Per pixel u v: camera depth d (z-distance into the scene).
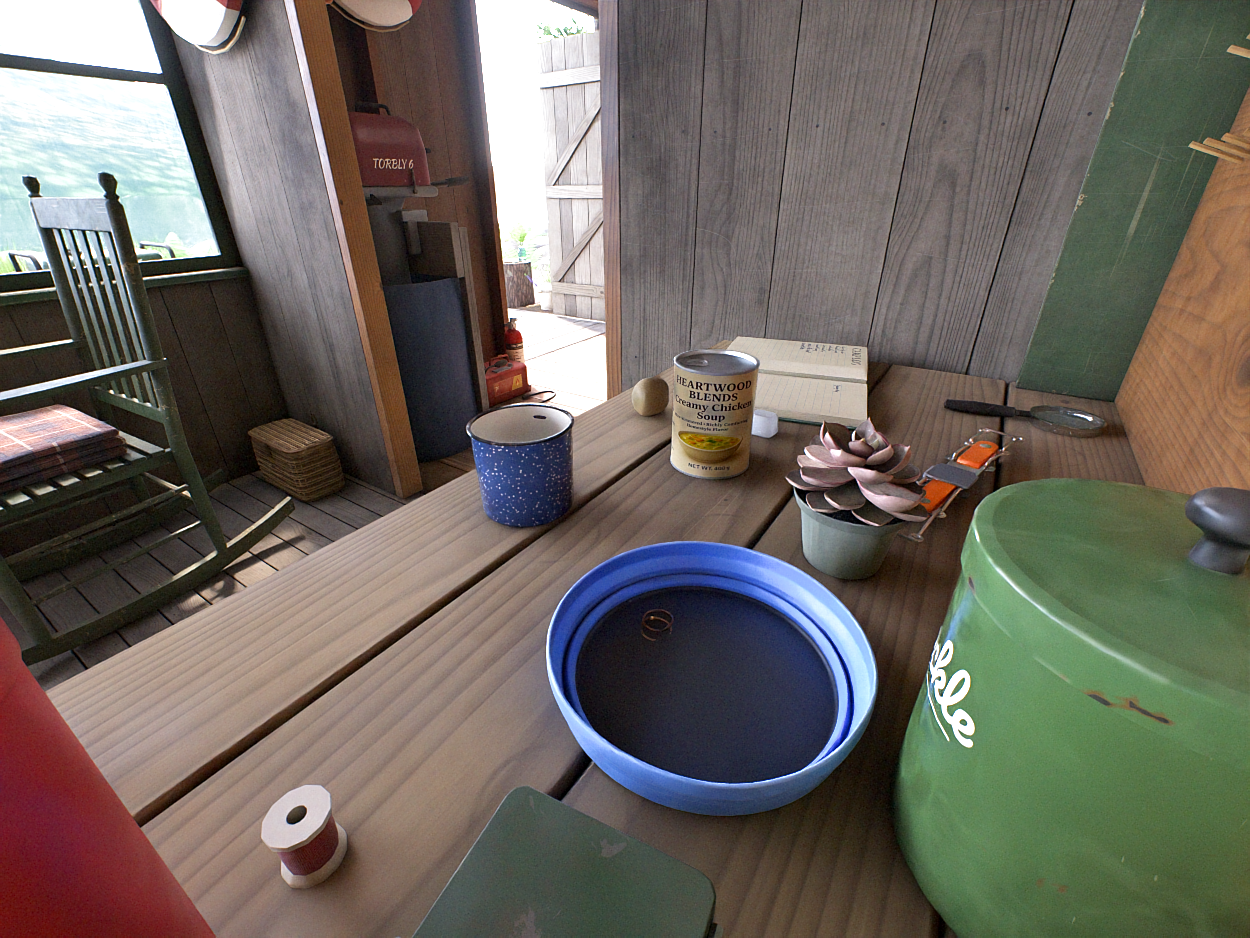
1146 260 0.650
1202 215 0.586
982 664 0.181
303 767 0.277
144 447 1.480
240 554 1.704
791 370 0.815
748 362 0.534
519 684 0.321
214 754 0.283
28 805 0.115
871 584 0.399
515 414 0.504
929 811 0.214
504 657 0.340
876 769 0.273
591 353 3.798
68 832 0.124
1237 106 0.570
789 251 0.953
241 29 1.492
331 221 1.639
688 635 0.348
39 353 1.534
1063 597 0.157
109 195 1.261
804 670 0.325
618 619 0.365
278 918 0.219
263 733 0.298
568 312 4.786
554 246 4.601
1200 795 0.137
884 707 0.305
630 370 1.240
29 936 0.115
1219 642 0.140
